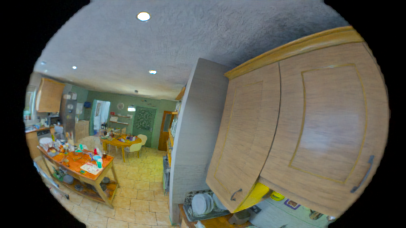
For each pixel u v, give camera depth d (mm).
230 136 569
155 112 3941
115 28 223
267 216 312
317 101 195
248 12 180
